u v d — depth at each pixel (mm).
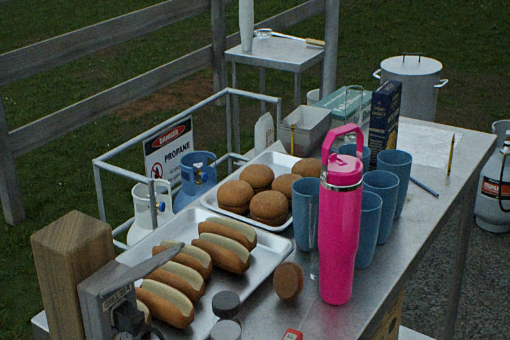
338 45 6597
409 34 6795
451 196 1436
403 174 1303
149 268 669
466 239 1842
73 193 3900
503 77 5347
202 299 1155
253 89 5515
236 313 945
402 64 3200
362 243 1170
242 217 1357
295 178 1431
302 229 1241
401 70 3134
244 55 3220
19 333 2749
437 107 4836
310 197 1199
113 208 3729
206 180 2906
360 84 5439
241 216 1361
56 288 802
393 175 1258
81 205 3804
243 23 3203
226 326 899
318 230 1080
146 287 1148
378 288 1152
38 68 3635
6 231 3575
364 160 1340
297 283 1099
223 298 958
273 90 5455
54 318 838
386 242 1286
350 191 1007
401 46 6388
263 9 8348
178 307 1092
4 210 3638
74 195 3929
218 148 4425
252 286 1135
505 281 2860
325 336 1047
